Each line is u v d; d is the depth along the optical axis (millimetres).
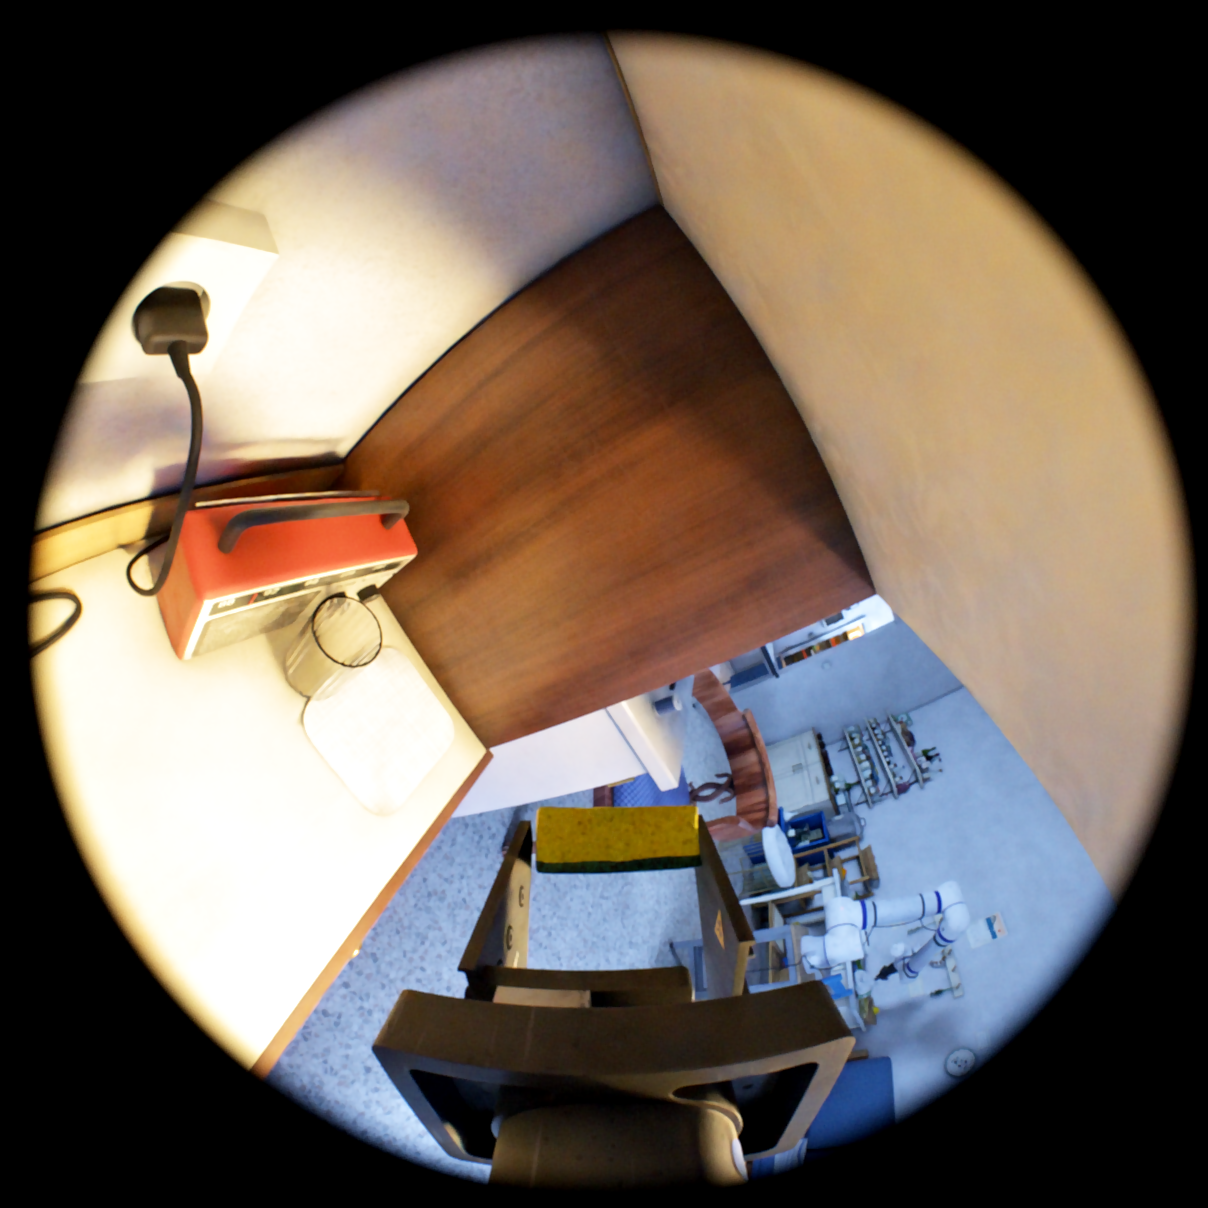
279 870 239
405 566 444
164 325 83
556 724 471
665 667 411
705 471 336
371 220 153
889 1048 1434
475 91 98
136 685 192
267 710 293
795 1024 56
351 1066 500
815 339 176
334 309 204
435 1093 54
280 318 177
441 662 480
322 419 319
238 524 195
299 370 236
